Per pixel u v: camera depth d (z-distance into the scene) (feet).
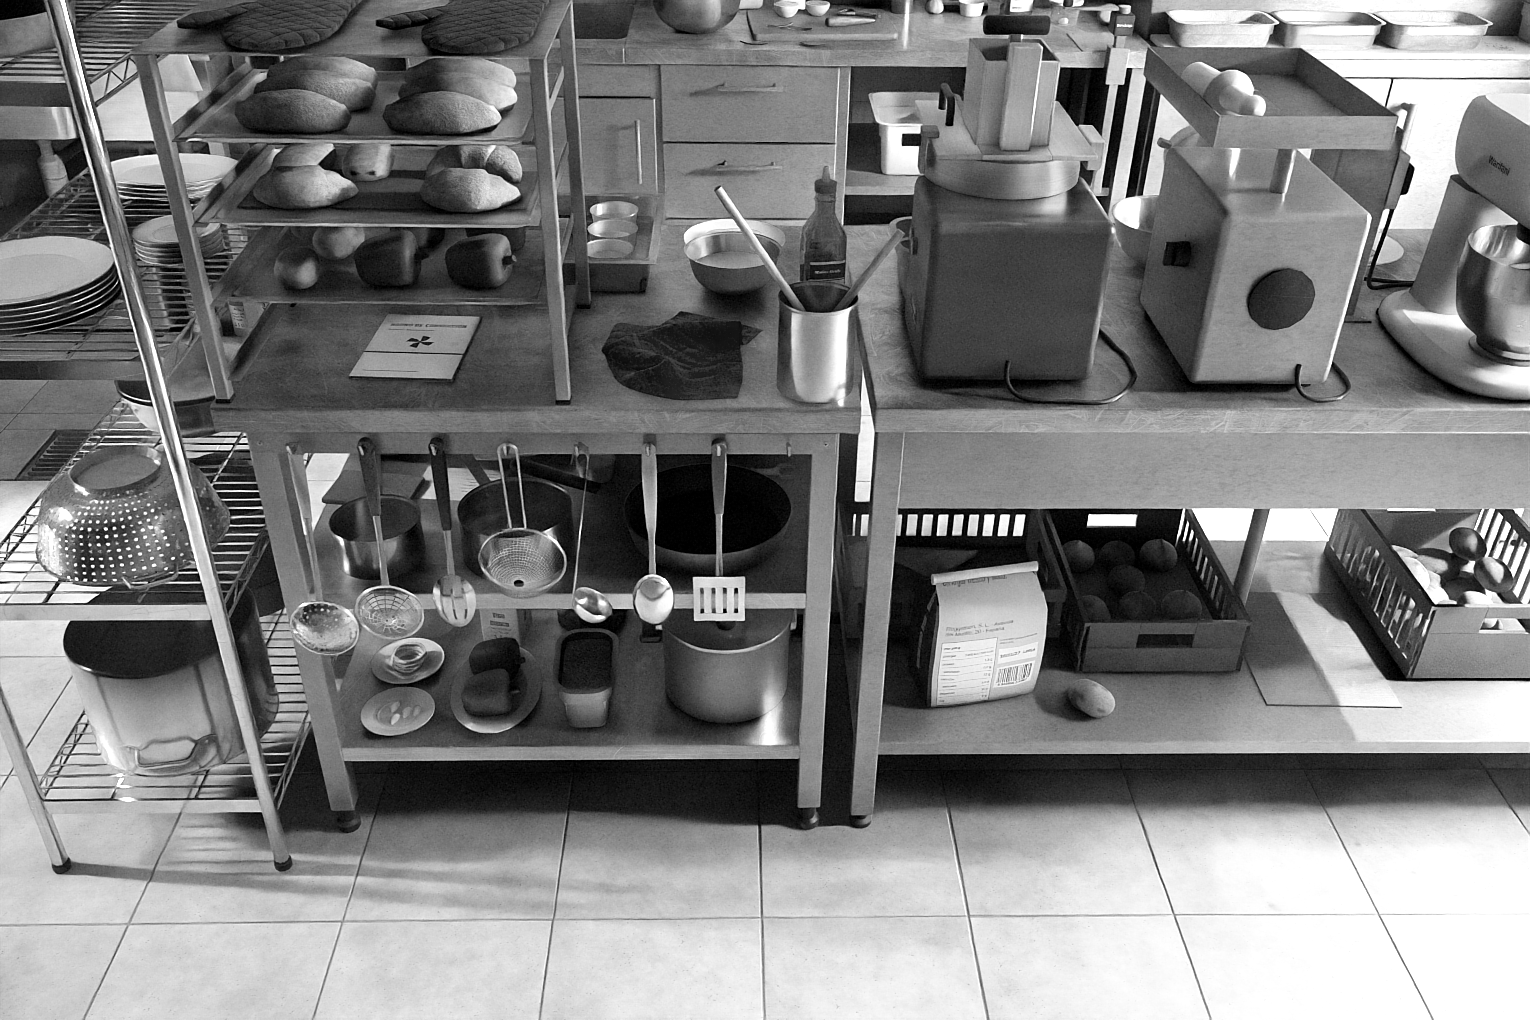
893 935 7.147
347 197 5.932
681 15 11.239
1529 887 7.501
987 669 7.585
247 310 12.762
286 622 8.488
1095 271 5.949
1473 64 11.303
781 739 7.455
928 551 8.887
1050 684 7.886
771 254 7.248
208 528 6.870
